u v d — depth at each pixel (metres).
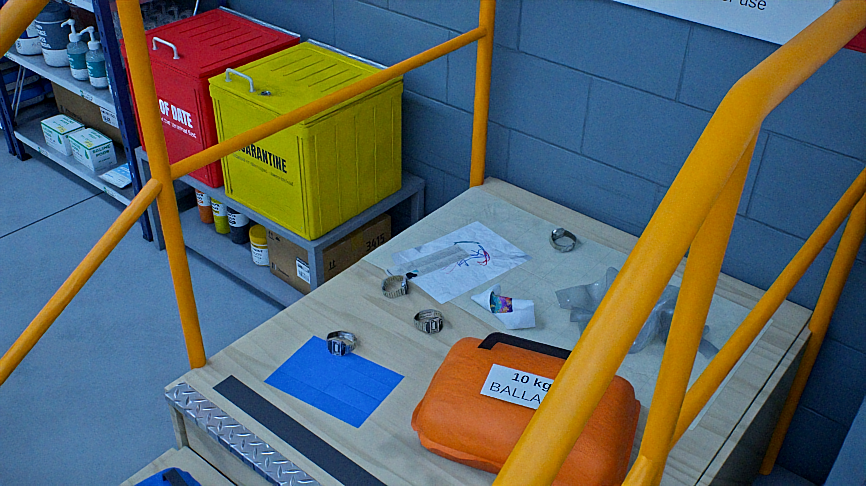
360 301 1.912
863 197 1.661
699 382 1.070
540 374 1.554
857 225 1.694
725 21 1.744
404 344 1.796
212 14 2.661
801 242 1.876
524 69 2.158
